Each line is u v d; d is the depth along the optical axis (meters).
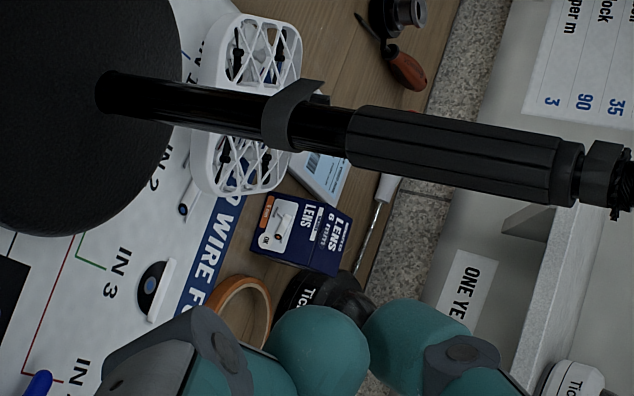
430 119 0.315
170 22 0.450
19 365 0.436
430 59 0.873
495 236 0.803
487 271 0.793
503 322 0.768
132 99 0.382
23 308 0.432
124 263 0.499
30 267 0.431
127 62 0.413
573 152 0.286
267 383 0.137
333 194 0.711
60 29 0.374
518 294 0.773
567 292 0.653
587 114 0.812
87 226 0.427
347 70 0.710
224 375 0.121
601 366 0.717
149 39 0.430
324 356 0.149
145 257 0.516
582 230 0.659
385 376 0.177
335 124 0.331
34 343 0.443
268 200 0.629
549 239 0.626
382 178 0.807
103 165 0.418
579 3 0.862
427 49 0.860
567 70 0.839
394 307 0.181
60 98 0.380
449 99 0.902
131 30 0.415
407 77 0.778
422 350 0.169
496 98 0.859
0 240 0.409
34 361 0.446
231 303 0.618
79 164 0.402
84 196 0.414
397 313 0.179
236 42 0.512
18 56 0.358
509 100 0.853
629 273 0.738
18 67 0.359
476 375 0.157
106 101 0.392
